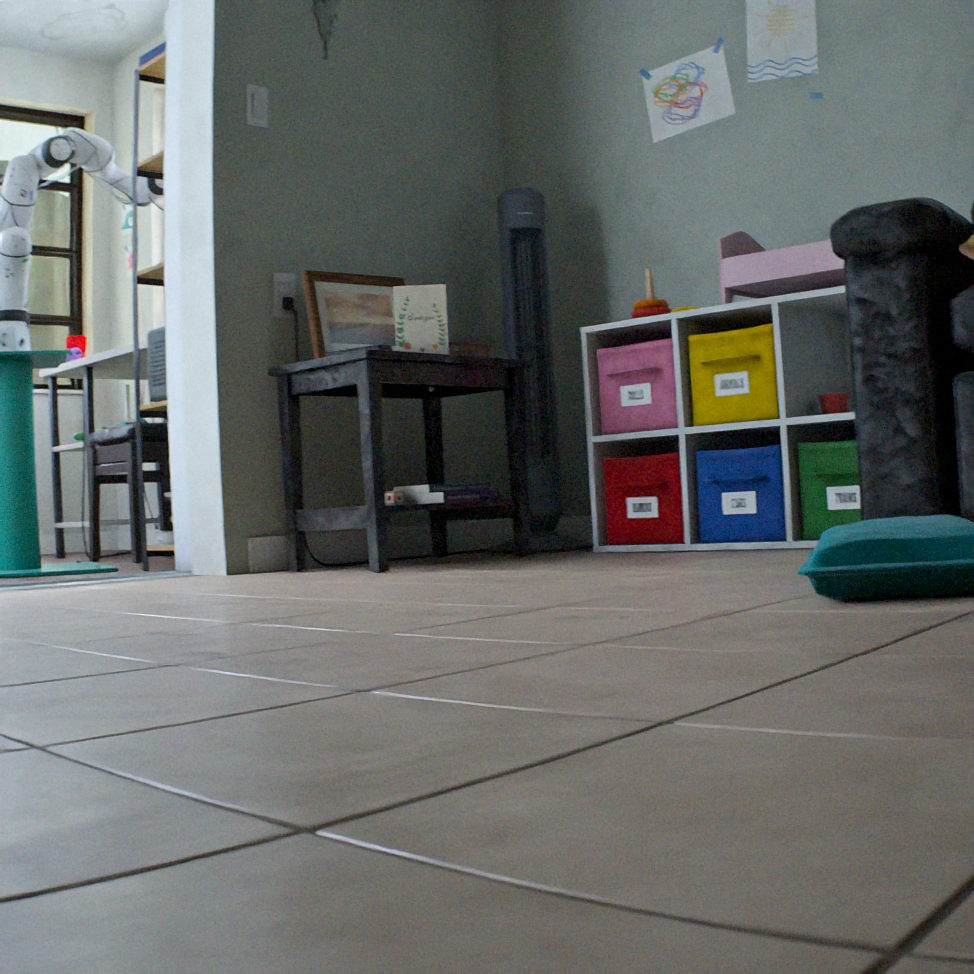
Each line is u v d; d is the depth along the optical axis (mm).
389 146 3305
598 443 3007
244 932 408
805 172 2958
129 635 1495
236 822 568
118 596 2229
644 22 3284
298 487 2859
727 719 770
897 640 1077
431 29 3457
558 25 3501
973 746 619
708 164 3159
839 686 856
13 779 657
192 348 2906
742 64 3070
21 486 3265
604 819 550
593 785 619
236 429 2873
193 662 1214
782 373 2619
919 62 2718
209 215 2854
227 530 2835
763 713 780
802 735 700
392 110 3320
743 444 3004
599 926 404
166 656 1265
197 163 2894
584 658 1112
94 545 3930
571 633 1319
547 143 3543
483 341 3550
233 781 660
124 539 5259
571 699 893
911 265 1882
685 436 2806
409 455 3300
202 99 2883
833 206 2908
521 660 1123
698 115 3173
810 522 2599
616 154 3369
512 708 877
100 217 5320
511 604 1717
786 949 364
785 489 2619
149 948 388
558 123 3512
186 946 392
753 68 3046
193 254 2902
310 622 1593
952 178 2681
